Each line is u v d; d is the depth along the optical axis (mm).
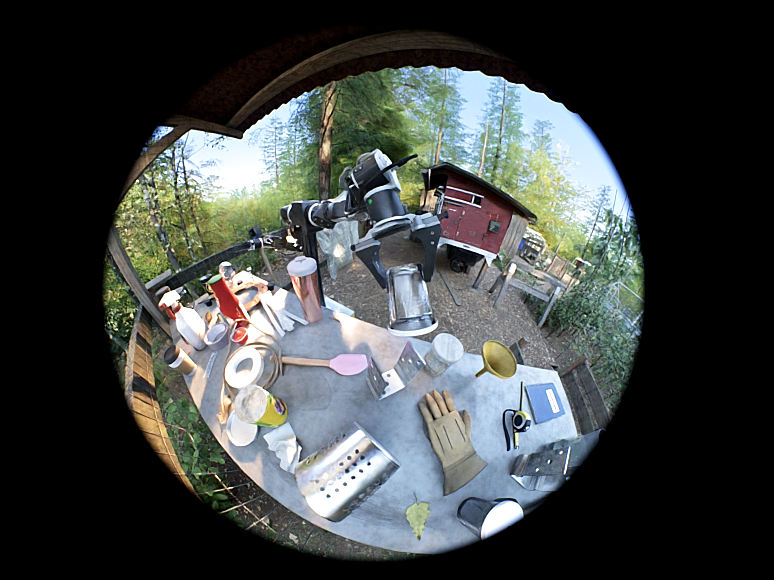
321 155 2550
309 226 566
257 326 413
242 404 154
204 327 304
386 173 166
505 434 176
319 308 452
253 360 298
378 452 130
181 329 208
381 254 3323
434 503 88
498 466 118
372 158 157
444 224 1918
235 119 233
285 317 426
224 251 716
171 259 798
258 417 147
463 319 1727
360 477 99
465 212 1812
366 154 166
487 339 1442
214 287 278
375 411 264
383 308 1802
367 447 136
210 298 456
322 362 344
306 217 533
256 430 174
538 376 285
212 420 144
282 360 328
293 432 196
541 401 206
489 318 1763
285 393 266
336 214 435
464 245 2103
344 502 68
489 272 3292
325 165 2724
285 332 416
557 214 7970
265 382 274
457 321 1688
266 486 86
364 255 241
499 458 133
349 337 435
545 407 185
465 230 1964
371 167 163
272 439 170
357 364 350
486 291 2410
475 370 347
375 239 229
